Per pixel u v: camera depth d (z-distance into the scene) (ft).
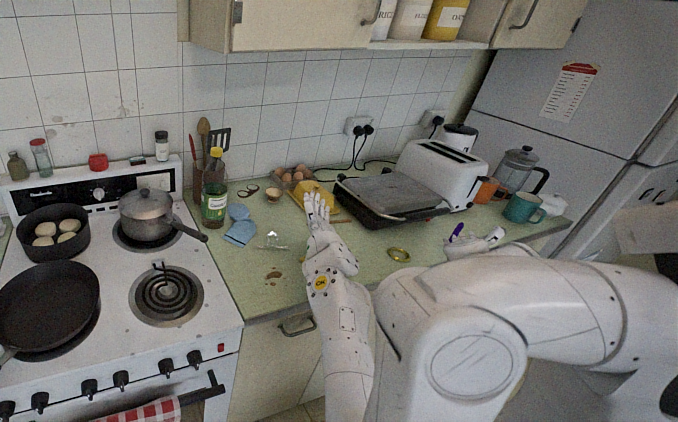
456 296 0.858
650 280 0.760
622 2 2.837
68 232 3.014
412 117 4.442
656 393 0.752
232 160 3.939
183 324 2.300
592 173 3.305
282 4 2.123
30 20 2.548
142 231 2.945
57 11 2.570
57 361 2.051
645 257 4.272
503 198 3.525
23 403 2.081
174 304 2.400
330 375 1.520
